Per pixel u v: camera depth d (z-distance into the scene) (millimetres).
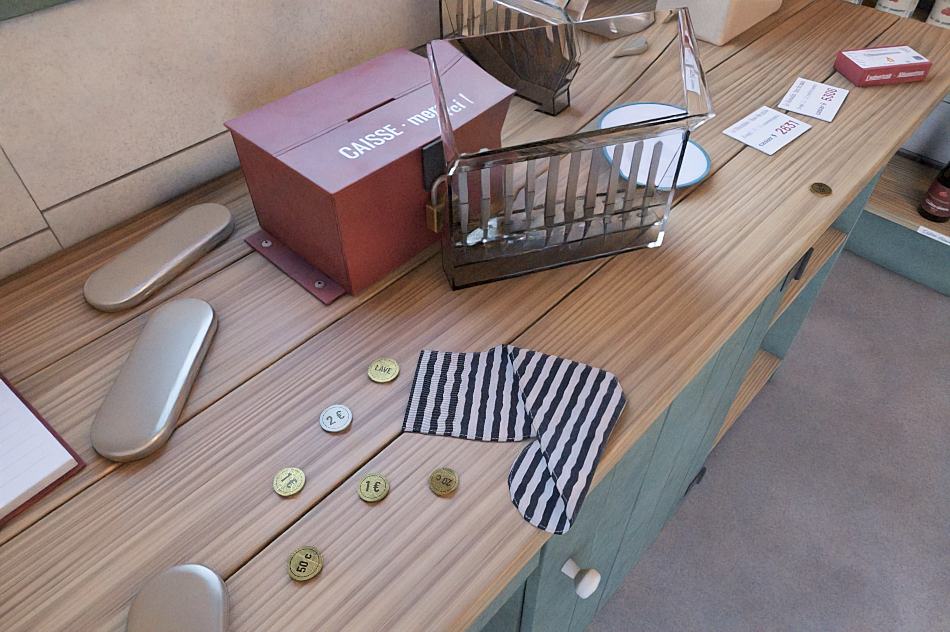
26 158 613
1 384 540
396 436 526
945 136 1966
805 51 1008
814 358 1750
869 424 1605
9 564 450
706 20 1010
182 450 513
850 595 1320
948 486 1489
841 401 1652
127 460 503
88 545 460
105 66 624
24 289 637
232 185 758
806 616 1291
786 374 1712
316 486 492
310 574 443
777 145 818
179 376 544
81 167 654
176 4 643
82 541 462
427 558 455
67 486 491
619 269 662
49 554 455
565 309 622
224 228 682
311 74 800
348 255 594
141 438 503
